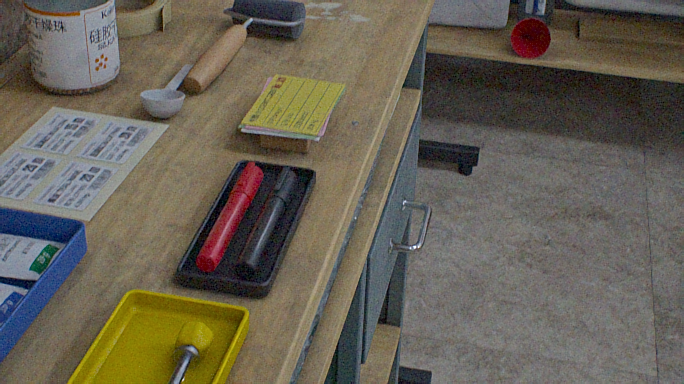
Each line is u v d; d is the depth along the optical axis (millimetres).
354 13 1219
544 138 2815
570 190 2592
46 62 997
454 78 3113
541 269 2304
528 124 2881
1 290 736
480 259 2328
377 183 1215
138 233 822
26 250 770
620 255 2360
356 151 944
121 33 1136
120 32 1136
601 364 2041
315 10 1223
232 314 722
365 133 973
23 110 988
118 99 1014
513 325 2134
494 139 2801
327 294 1033
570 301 2209
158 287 764
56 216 838
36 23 980
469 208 2505
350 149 946
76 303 745
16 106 995
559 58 2622
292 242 818
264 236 790
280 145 937
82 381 667
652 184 2630
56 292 755
